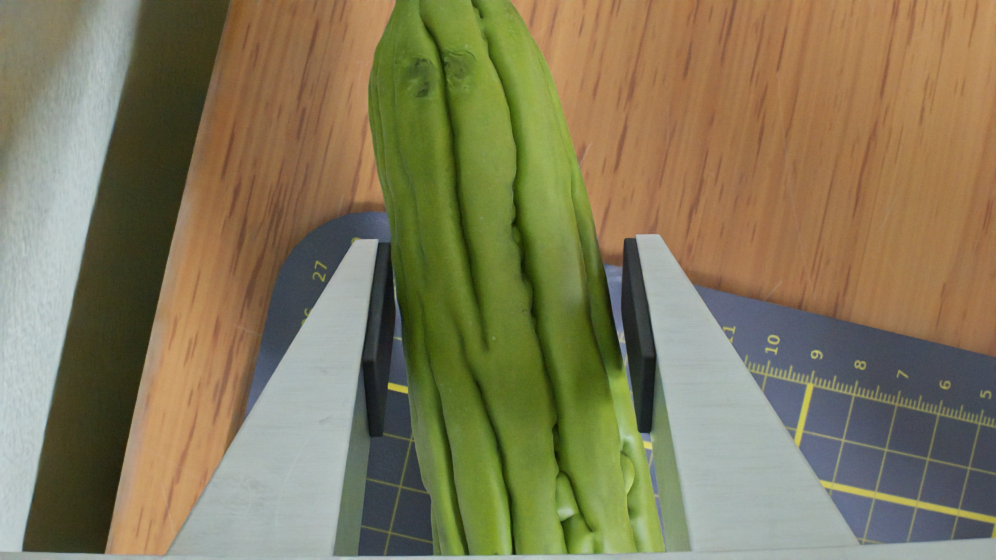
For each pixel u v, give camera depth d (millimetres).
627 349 205
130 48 293
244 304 269
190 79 360
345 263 203
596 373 195
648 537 200
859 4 272
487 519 192
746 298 268
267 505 156
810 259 271
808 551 117
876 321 272
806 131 272
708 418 168
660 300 192
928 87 272
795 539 148
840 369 269
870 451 269
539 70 200
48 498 308
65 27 245
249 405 266
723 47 271
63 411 306
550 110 200
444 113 194
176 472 268
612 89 271
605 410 195
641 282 197
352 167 269
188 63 353
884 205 272
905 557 116
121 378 359
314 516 154
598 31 271
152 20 306
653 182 271
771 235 271
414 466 267
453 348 192
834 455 268
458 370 192
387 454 266
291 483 159
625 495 195
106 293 323
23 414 275
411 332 197
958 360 269
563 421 192
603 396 195
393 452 266
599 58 271
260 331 269
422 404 197
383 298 196
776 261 271
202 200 269
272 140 269
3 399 259
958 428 269
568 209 197
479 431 192
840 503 268
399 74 197
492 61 198
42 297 271
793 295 271
